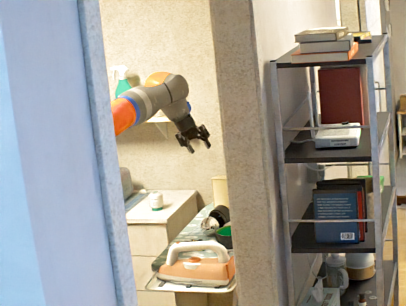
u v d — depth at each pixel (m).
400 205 5.862
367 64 2.129
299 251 2.331
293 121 2.587
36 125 0.996
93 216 1.150
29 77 0.981
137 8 3.738
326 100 2.555
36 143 0.995
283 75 2.457
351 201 2.282
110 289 1.197
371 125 2.170
